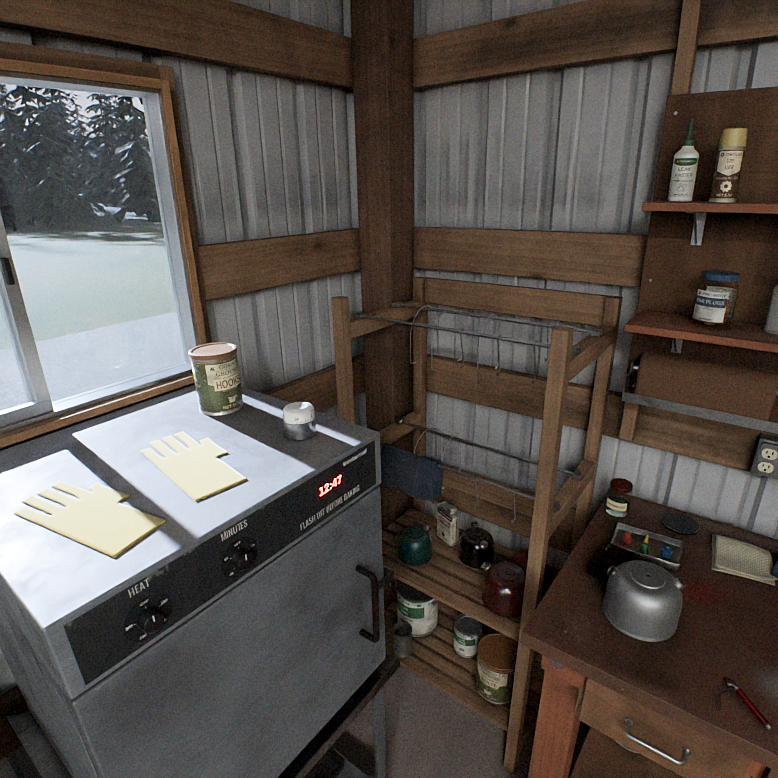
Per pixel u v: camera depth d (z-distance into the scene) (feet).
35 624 1.872
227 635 2.563
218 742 2.669
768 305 3.827
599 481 5.463
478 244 5.361
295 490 2.750
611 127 4.365
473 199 5.385
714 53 3.765
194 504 2.552
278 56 4.398
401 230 5.604
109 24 3.294
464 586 5.530
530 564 4.340
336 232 5.445
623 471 5.261
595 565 4.058
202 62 3.990
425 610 6.409
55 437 3.303
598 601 3.828
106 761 2.125
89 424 3.487
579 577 4.077
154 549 2.226
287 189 4.954
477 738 5.721
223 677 2.601
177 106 3.791
